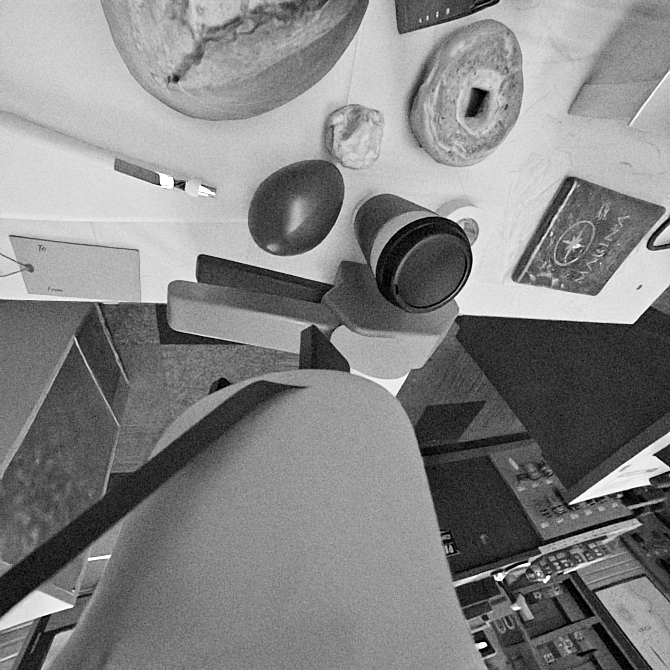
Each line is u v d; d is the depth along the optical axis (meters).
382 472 0.053
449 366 1.932
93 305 1.122
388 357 0.213
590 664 3.329
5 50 0.171
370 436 0.057
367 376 0.193
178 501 0.052
